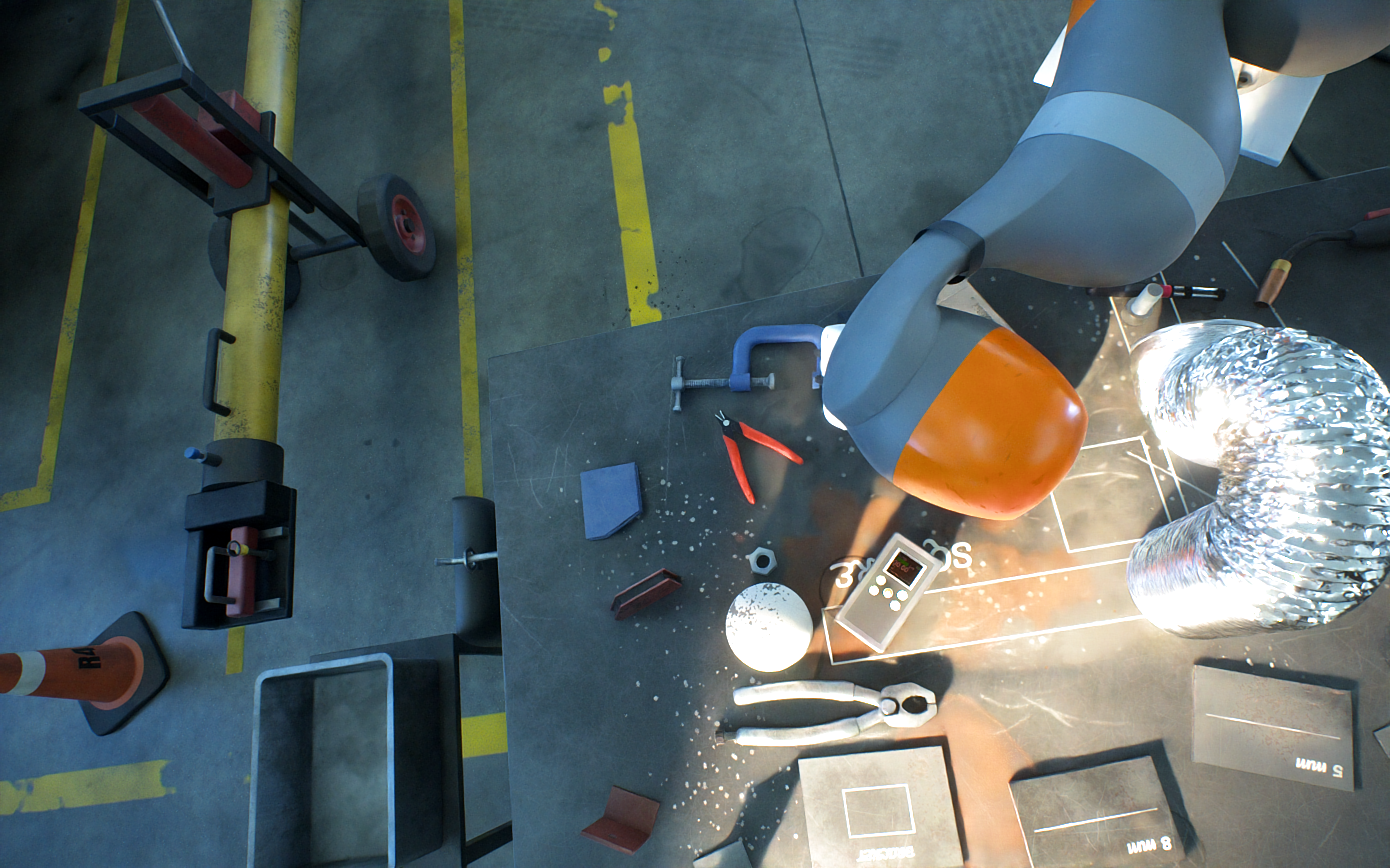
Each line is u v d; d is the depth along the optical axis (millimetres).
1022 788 768
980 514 472
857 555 878
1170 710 771
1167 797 748
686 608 897
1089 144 453
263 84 1902
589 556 939
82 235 2510
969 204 485
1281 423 571
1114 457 857
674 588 893
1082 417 450
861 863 777
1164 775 754
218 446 1560
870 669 838
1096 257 469
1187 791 747
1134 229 450
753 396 962
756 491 924
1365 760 726
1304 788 728
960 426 447
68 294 2439
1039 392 441
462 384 2050
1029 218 458
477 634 1030
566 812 852
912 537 873
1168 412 732
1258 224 907
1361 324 850
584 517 939
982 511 466
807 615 755
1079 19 498
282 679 1250
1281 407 574
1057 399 442
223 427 1592
